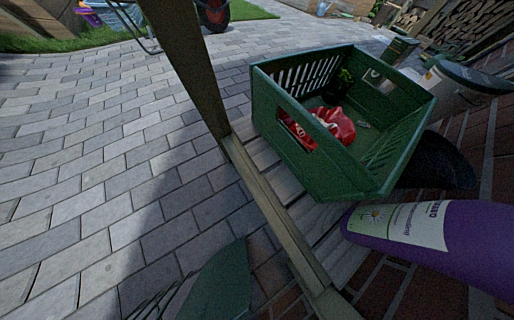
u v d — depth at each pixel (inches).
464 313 4.75
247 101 28.28
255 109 10.98
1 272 11.81
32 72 27.99
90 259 12.76
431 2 80.63
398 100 11.34
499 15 63.01
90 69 30.60
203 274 11.27
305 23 65.60
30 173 16.66
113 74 29.99
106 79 28.82
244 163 12.26
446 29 74.51
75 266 12.29
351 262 8.42
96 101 24.92
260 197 10.88
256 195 10.93
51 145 19.01
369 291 7.76
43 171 16.95
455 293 5.14
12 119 20.79
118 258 13.23
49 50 33.01
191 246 14.92
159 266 13.50
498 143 10.25
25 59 30.32
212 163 20.51
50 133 20.09
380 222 6.41
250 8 70.34
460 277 3.26
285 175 11.30
